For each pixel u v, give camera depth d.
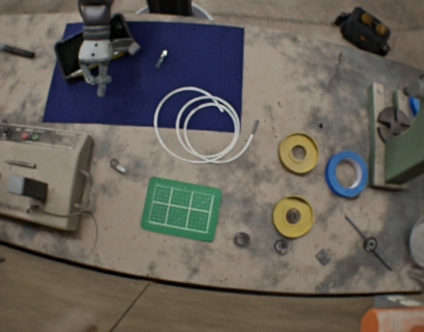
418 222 0.727
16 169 0.672
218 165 0.774
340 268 0.737
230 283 0.726
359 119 0.807
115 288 0.559
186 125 0.786
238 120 0.788
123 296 0.515
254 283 0.727
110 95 0.795
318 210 0.761
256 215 0.756
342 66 0.834
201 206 0.753
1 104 0.787
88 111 0.786
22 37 0.827
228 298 0.620
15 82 0.800
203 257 0.735
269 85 0.814
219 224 0.750
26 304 0.345
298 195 0.743
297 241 0.747
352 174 0.780
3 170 0.670
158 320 0.418
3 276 0.431
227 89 0.806
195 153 0.769
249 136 0.789
